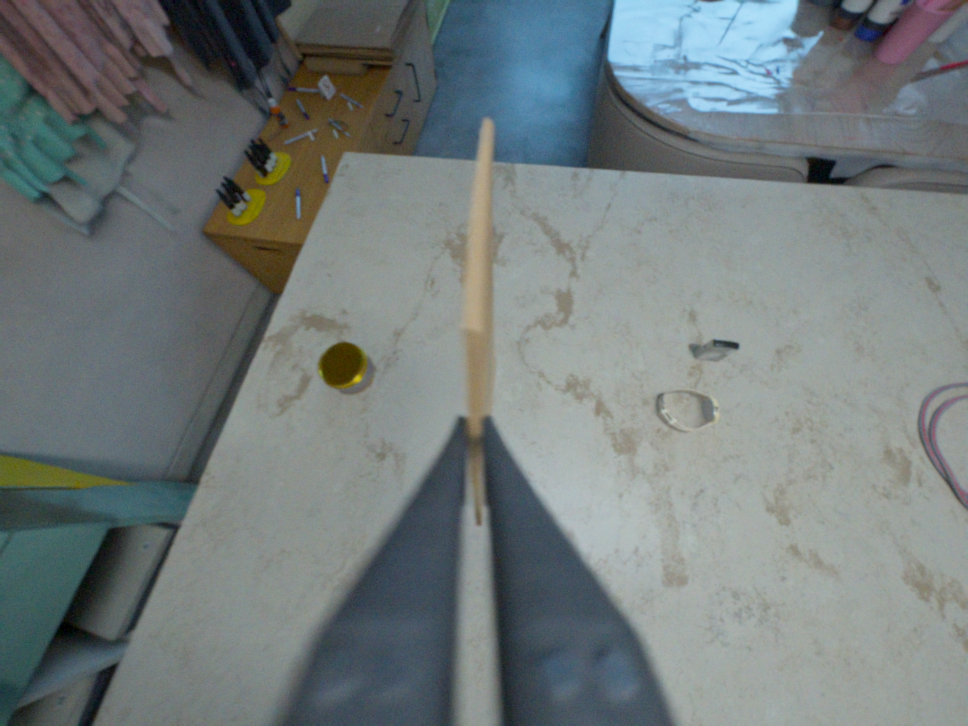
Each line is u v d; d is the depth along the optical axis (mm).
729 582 433
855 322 548
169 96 1019
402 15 1372
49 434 870
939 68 723
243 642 443
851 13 774
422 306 612
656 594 433
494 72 2032
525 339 575
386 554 60
